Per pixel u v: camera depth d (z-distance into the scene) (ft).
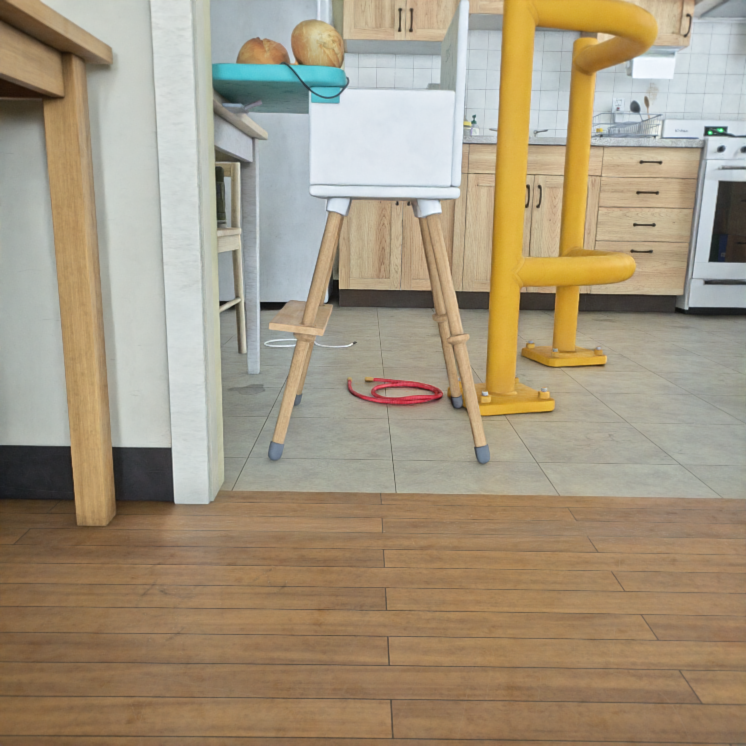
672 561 3.485
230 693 2.468
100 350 3.617
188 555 3.446
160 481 4.056
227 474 4.515
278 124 11.525
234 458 4.810
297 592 3.130
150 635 2.795
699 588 3.236
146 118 3.623
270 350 8.593
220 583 3.193
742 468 4.816
